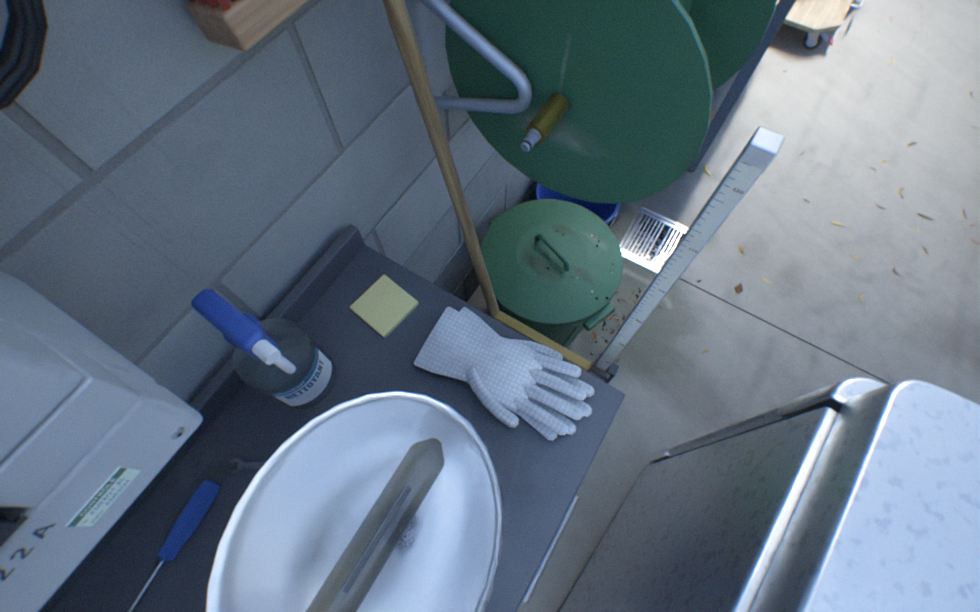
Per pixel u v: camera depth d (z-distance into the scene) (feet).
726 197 1.388
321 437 1.768
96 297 1.532
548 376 2.167
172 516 2.029
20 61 0.961
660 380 5.142
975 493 1.710
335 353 2.340
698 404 5.034
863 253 5.827
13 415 0.737
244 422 2.197
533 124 2.045
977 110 6.846
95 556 1.945
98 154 1.329
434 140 2.239
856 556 1.623
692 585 2.225
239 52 1.545
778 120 6.748
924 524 1.666
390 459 2.037
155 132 1.447
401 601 1.830
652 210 6.084
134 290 1.640
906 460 1.757
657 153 2.134
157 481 2.053
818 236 5.929
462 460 1.920
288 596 1.734
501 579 1.935
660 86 1.865
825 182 6.286
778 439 2.370
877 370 5.199
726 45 2.439
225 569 1.522
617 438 4.882
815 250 5.842
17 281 1.251
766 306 5.520
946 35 7.529
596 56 1.913
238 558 1.579
